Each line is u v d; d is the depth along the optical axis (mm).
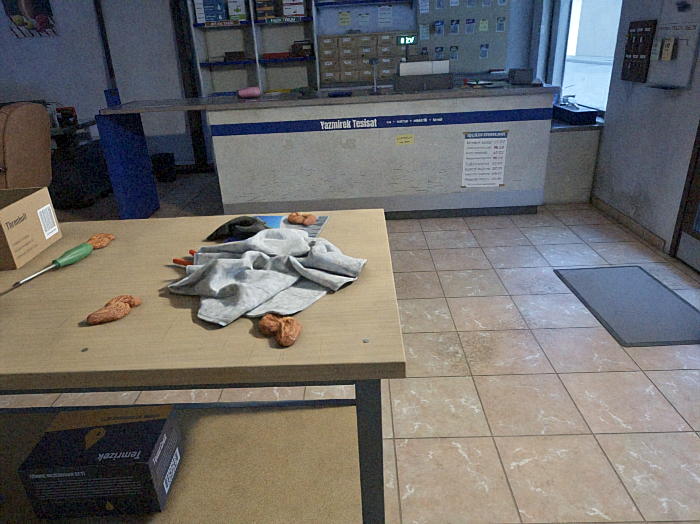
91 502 1162
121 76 5388
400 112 3428
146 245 1153
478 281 2750
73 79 5412
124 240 1193
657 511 1384
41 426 1485
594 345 2131
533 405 1806
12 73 5400
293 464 1297
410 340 2242
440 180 3617
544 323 2315
